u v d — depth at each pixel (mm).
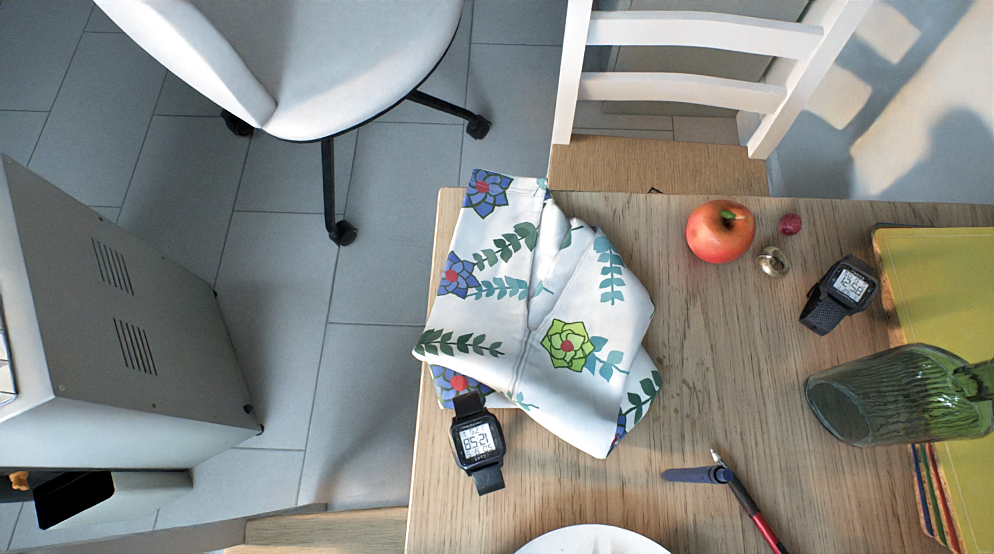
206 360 1055
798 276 506
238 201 1382
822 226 525
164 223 1358
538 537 407
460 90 1511
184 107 1487
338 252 1331
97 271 836
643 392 451
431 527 428
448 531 427
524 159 1429
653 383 454
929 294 474
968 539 404
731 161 896
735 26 698
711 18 698
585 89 803
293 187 1397
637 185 879
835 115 1036
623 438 453
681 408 462
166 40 748
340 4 964
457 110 1337
